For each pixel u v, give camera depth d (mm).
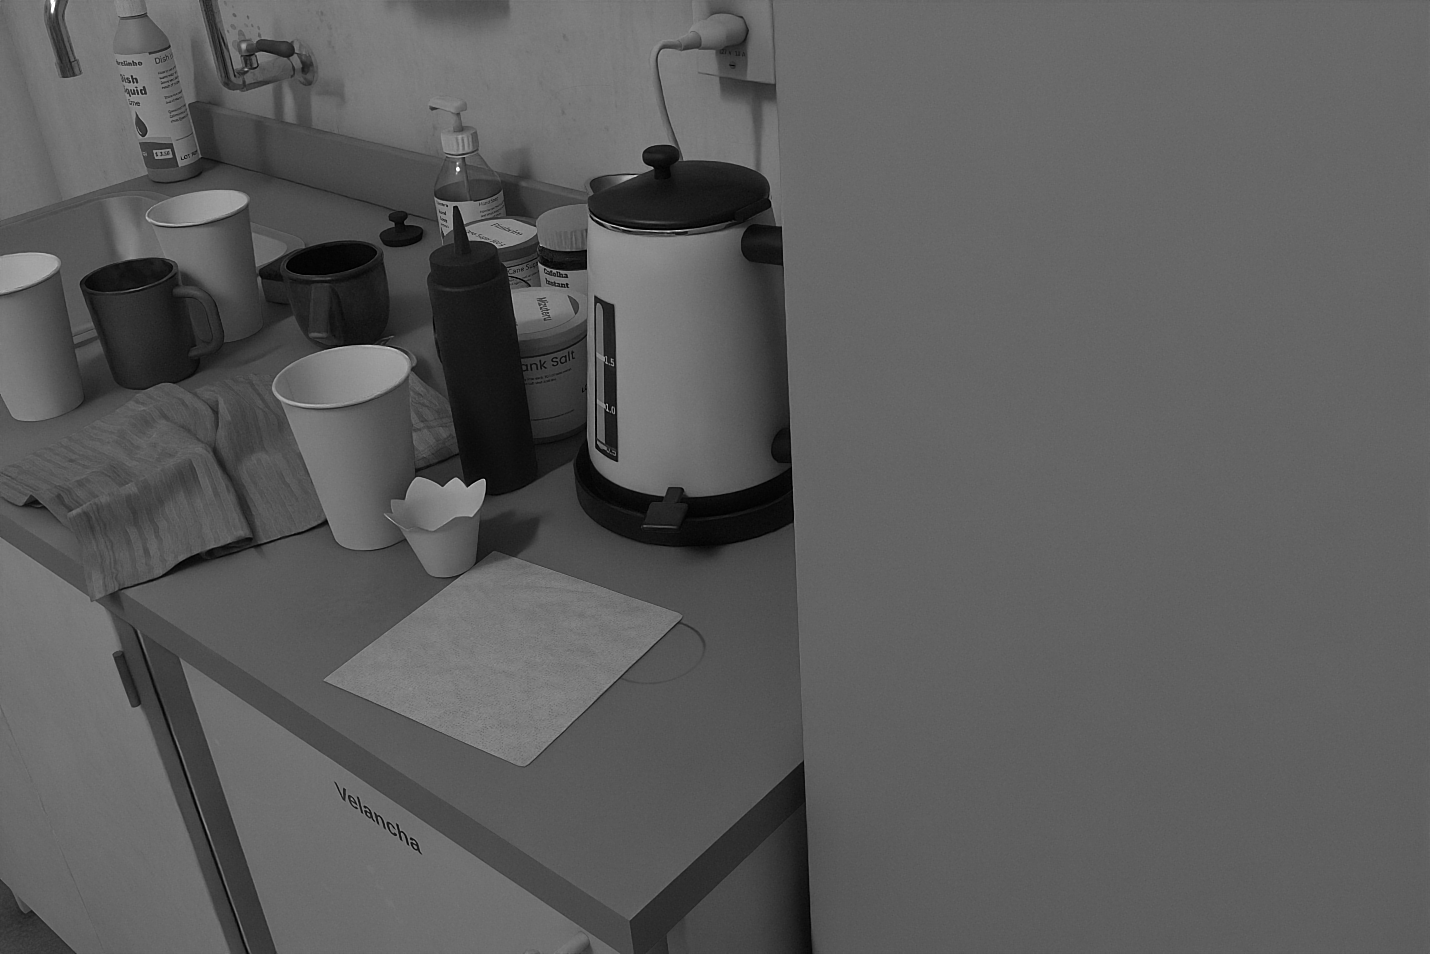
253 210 1585
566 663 823
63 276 1627
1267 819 533
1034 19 454
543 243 1157
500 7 1340
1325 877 527
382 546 946
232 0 1634
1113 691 556
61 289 1131
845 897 740
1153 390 485
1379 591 461
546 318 1036
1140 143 448
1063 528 537
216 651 858
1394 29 385
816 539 632
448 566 903
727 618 853
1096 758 578
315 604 895
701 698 789
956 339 531
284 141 1637
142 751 1131
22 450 1107
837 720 679
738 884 732
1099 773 580
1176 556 508
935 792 655
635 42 1246
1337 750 499
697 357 875
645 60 1247
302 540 963
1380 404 434
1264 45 410
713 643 833
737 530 920
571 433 1067
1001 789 624
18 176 2120
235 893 1212
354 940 1043
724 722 770
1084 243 477
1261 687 509
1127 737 562
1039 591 559
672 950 722
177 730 1115
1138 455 500
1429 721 470
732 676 804
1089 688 564
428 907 918
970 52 474
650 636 840
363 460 902
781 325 906
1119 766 571
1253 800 534
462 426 977
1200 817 555
